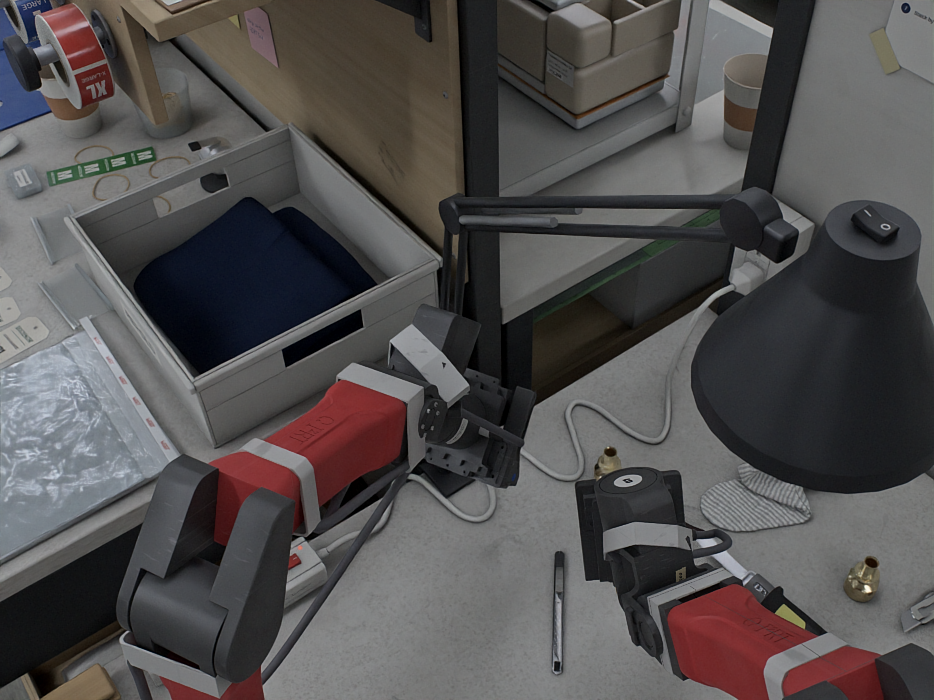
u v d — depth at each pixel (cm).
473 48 96.9
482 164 107.2
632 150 145.6
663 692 105.2
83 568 118.3
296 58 127.8
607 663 107.6
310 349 119.0
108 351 120.1
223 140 140.2
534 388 157.8
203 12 79.1
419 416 84.2
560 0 134.8
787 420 56.1
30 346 122.6
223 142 139.8
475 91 100.4
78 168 146.4
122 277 130.0
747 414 57.5
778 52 112.9
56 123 155.1
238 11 80.9
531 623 111.0
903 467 56.1
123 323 124.8
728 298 140.1
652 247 157.4
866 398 54.5
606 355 164.3
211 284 124.0
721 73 158.5
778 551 116.2
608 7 139.1
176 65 165.3
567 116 140.7
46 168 147.2
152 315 123.4
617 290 164.1
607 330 165.8
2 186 144.7
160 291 123.6
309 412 78.0
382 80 111.0
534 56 139.5
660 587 82.4
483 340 126.0
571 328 166.4
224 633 64.1
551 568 115.6
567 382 161.8
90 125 151.5
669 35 140.0
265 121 154.9
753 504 120.1
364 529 84.4
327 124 129.3
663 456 125.9
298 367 111.5
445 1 93.2
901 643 107.9
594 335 165.1
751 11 348.0
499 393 100.0
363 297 110.6
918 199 107.6
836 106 110.9
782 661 62.4
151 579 66.6
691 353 137.5
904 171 107.4
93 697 103.1
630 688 105.6
